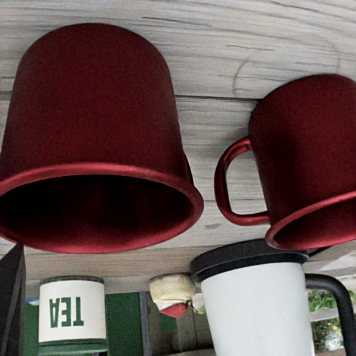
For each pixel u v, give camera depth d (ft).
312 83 0.630
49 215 0.566
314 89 0.622
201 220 1.250
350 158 0.546
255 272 1.501
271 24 0.538
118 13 0.490
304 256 1.683
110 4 0.475
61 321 1.609
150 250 1.496
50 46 0.464
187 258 1.677
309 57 0.610
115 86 0.431
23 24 0.481
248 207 1.198
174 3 0.487
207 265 1.581
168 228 0.557
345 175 0.535
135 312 6.798
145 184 0.618
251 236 1.494
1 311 0.197
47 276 1.700
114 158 0.376
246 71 0.626
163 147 0.430
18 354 0.224
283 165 0.608
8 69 0.550
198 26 0.528
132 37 0.497
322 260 2.155
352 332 1.506
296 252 1.556
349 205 0.751
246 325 1.434
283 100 0.644
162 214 0.573
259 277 1.490
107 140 0.386
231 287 1.512
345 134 0.568
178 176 0.399
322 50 0.598
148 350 6.549
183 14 0.505
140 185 0.623
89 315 1.670
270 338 1.391
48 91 0.420
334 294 1.622
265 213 0.663
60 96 0.411
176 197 0.548
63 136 0.381
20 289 0.257
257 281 1.484
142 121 0.424
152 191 0.603
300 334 1.426
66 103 0.405
